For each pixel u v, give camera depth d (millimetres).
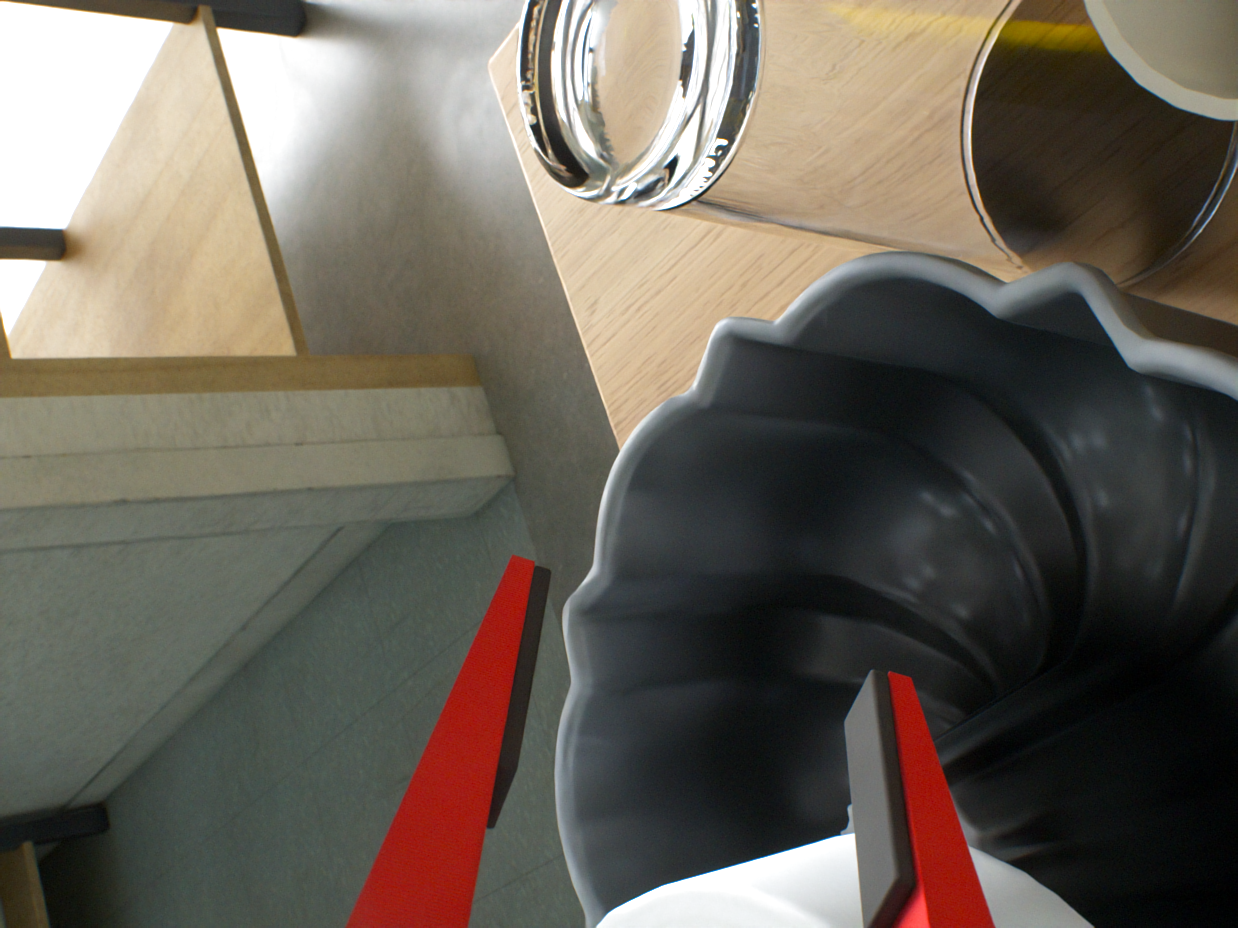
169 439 1711
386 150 2129
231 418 1764
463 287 2003
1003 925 304
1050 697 373
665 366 553
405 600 2147
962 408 429
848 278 353
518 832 1968
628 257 566
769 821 474
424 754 141
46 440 1633
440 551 2074
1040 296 314
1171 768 357
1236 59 320
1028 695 378
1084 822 346
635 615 449
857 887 310
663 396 555
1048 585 423
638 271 562
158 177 2306
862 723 174
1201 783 362
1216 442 381
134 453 1668
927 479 446
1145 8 310
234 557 2113
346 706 2288
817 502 454
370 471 1820
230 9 2204
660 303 553
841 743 479
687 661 455
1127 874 347
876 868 156
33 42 3127
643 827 457
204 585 2173
